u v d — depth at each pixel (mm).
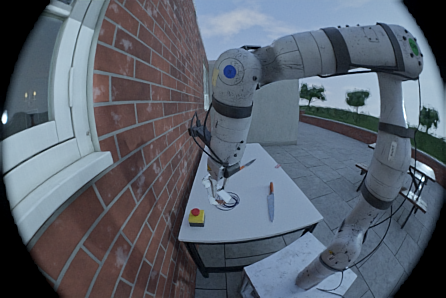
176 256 479
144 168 383
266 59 177
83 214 112
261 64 171
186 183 898
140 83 346
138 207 310
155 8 290
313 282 177
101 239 132
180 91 816
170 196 581
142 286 167
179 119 811
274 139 3800
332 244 168
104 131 207
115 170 240
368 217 131
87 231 105
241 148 248
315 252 345
